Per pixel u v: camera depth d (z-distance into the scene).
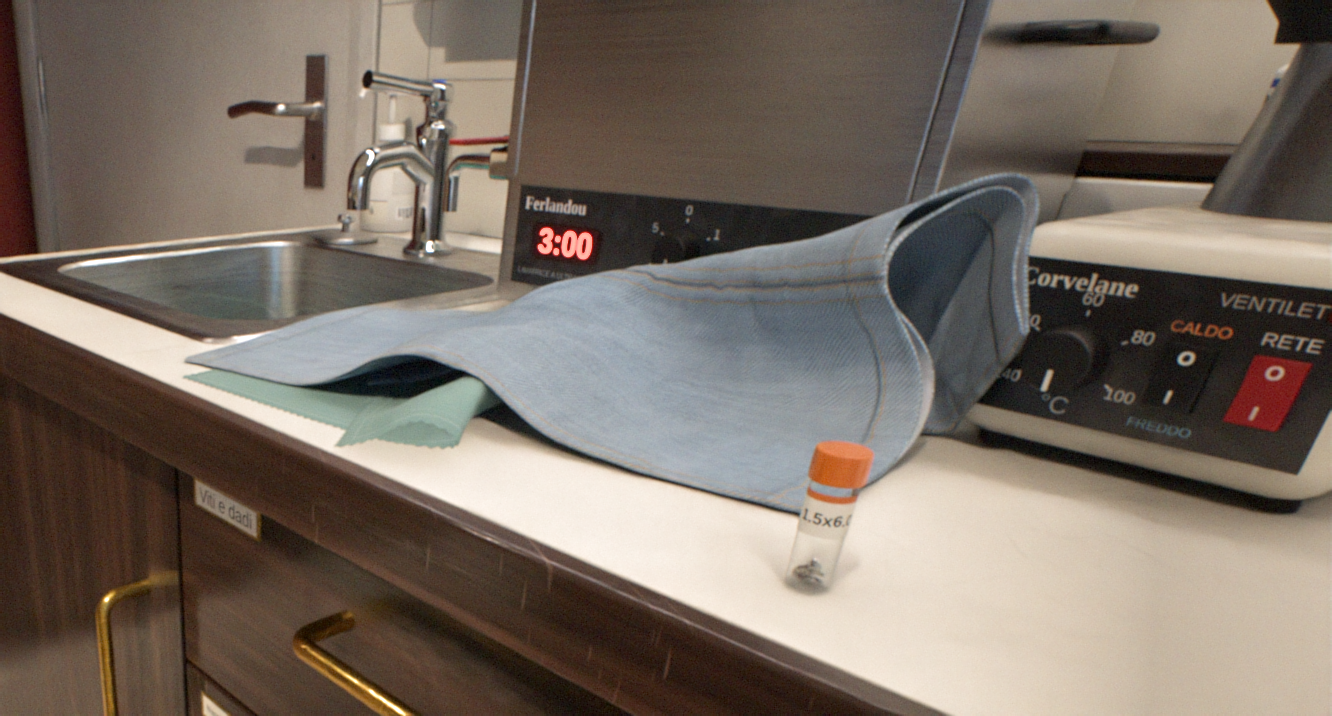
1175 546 0.344
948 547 0.344
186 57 1.433
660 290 0.540
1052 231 0.398
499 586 0.357
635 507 0.379
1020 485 0.396
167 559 0.619
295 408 0.499
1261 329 0.347
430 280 0.882
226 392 0.527
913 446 0.440
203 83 1.416
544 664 0.349
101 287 0.795
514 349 0.468
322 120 1.226
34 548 0.820
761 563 0.334
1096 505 0.377
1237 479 0.365
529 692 0.387
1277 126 0.402
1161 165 0.546
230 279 1.007
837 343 0.439
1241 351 0.353
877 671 0.273
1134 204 0.558
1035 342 0.393
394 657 0.453
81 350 0.613
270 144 1.329
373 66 1.118
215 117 1.415
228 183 1.431
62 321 0.692
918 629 0.293
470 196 1.057
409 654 0.443
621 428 0.436
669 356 0.523
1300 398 0.343
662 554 0.341
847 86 0.485
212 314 1.007
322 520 0.436
